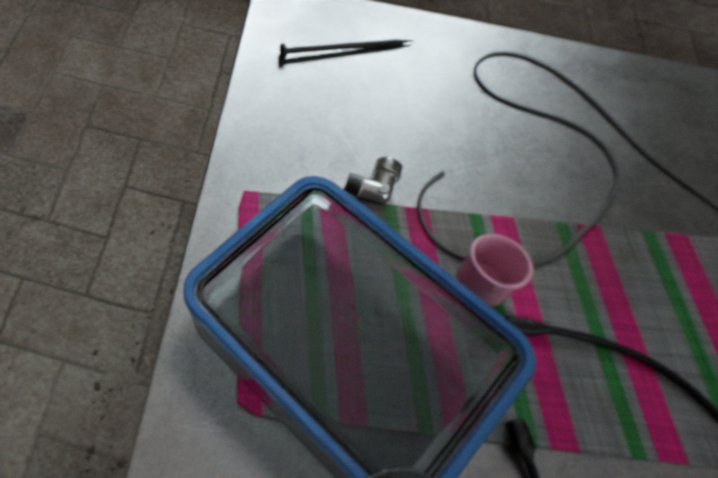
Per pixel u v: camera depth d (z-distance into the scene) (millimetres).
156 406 554
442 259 638
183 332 593
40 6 1755
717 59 1700
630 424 550
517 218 668
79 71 1617
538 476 518
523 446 526
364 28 836
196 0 1785
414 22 845
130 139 1496
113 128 1513
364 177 674
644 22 1779
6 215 1368
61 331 1223
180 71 1626
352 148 721
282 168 703
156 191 1413
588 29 1756
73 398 1152
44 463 1088
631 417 554
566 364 579
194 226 659
